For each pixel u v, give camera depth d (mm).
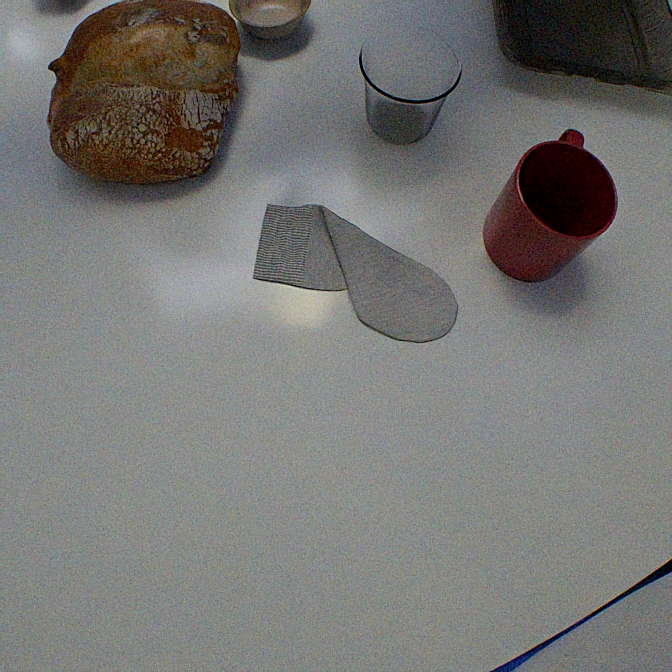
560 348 456
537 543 418
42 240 474
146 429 436
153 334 455
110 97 410
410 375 450
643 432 440
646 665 293
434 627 402
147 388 444
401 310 460
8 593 399
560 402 446
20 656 386
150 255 471
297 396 445
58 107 433
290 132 501
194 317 459
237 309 461
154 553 413
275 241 473
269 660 394
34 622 394
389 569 413
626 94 523
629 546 416
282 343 455
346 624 402
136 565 410
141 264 469
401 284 465
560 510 424
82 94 418
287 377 448
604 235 482
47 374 445
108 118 416
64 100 431
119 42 410
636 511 423
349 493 427
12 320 456
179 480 427
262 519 421
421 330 456
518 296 467
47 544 411
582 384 449
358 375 449
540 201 483
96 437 434
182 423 438
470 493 428
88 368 447
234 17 536
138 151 432
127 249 472
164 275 467
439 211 484
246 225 479
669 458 434
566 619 402
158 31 415
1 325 455
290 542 417
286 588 408
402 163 495
